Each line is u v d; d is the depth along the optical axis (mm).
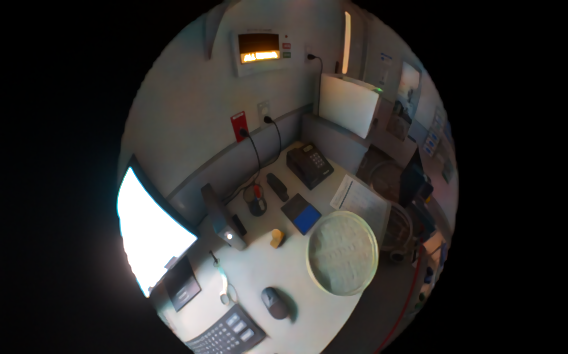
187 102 259
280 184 512
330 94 549
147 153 205
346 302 294
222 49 239
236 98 391
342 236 384
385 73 1036
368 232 373
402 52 545
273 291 313
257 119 521
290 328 259
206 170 438
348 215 418
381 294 741
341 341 547
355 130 563
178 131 280
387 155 1812
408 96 967
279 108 585
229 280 345
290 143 816
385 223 446
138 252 113
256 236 445
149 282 139
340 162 696
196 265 358
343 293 271
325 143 705
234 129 453
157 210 170
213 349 150
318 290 330
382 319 565
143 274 116
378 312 634
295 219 470
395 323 442
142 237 133
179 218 238
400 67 793
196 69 220
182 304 237
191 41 136
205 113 330
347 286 288
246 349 192
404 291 656
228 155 495
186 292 275
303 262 389
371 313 653
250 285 341
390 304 637
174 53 116
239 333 226
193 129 322
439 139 747
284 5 214
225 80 319
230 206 521
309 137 771
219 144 436
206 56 216
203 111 321
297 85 584
